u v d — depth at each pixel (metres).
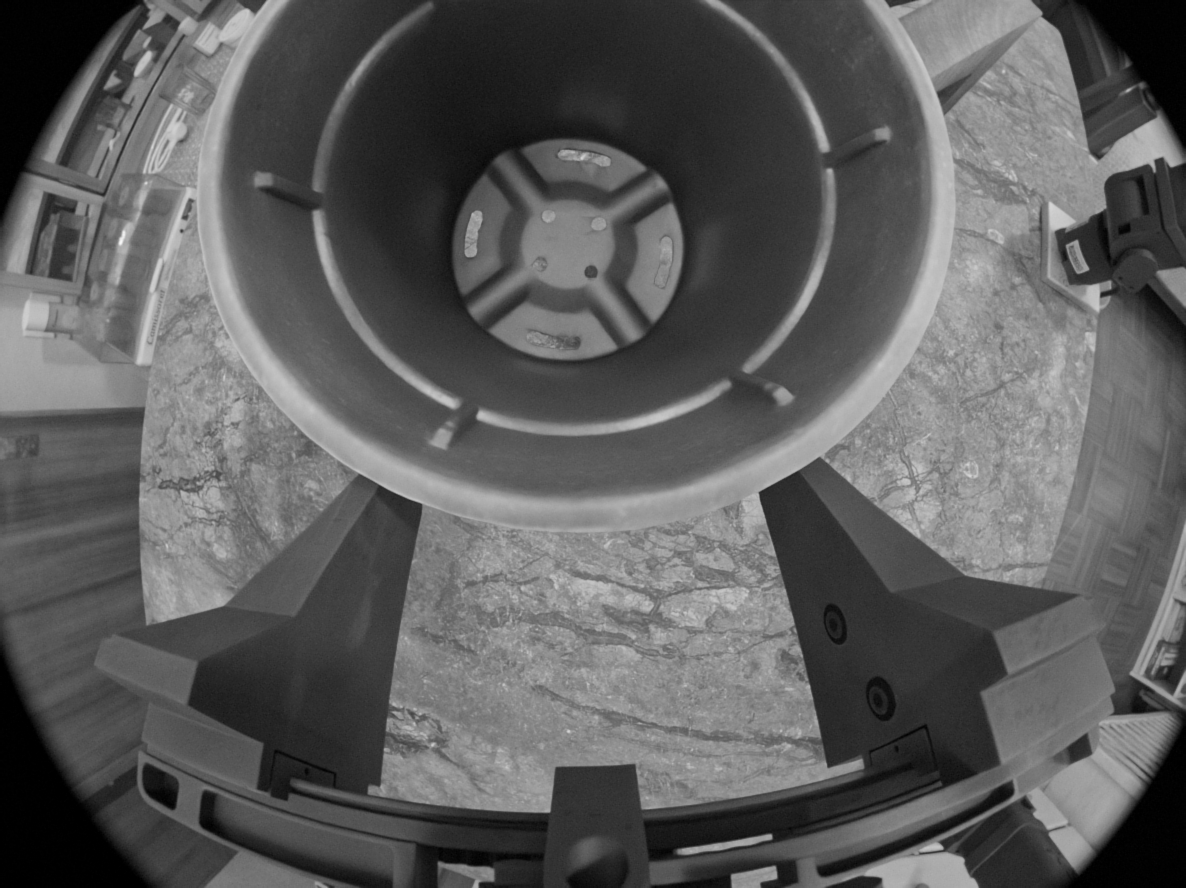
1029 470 0.319
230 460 0.389
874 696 0.066
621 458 0.104
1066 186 0.294
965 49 0.163
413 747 0.387
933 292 0.084
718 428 0.106
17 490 0.352
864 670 0.071
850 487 0.085
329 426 0.078
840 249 0.114
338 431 0.078
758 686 0.352
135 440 0.642
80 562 0.513
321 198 0.104
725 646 0.353
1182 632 0.914
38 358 0.434
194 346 0.389
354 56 0.092
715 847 0.365
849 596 0.075
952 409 0.325
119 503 0.618
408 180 0.155
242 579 0.396
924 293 0.084
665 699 0.360
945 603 0.055
